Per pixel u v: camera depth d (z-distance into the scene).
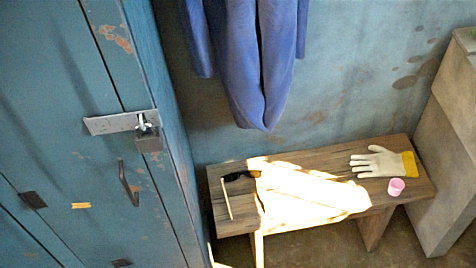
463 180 1.434
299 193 1.455
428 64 1.426
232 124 1.459
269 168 1.511
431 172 1.637
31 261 1.037
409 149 1.563
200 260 1.239
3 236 0.928
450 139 1.469
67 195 0.859
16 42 0.572
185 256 1.197
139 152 0.769
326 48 1.277
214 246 1.826
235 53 0.984
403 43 1.326
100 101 0.682
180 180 0.929
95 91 0.664
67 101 0.668
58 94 0.654
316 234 1.861
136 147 0.786
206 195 1.783
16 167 0.763
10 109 0.658
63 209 0.894
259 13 0.958
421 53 1.378
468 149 1.341
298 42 1.066
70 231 0.967
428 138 1.615
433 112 1.548
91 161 0.792
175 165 0.882
